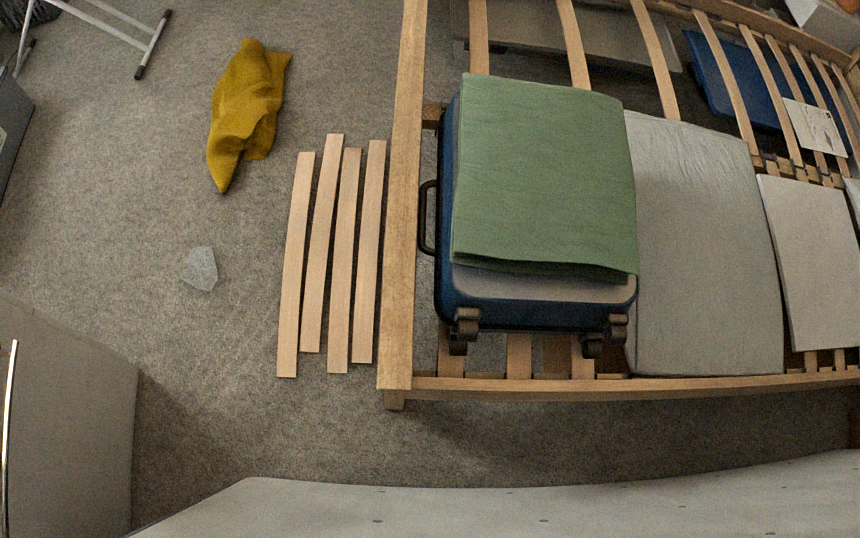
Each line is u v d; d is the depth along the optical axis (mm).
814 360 1155
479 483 1284
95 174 1479
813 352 1160
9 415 634
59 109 1559
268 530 730
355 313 1384
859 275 1228
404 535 753
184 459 1237
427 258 1465
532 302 905
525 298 904
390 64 1680
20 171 1465
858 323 1176
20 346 752
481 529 810
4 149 1391
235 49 1672
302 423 1299
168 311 1359
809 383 1077
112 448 1114
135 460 1219
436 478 1281
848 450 1244
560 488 1184
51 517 790
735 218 1244
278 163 1528
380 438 1303
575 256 863
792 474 1051
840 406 1414
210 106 1584
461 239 866
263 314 1380
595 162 927
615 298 917
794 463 1221
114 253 1399
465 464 1298
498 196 887
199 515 726
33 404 786
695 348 1119
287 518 801
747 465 1335
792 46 1593
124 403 1201
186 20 1718
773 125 1567
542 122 936
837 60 1599
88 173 1478
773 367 1121
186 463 1235
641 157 1278
